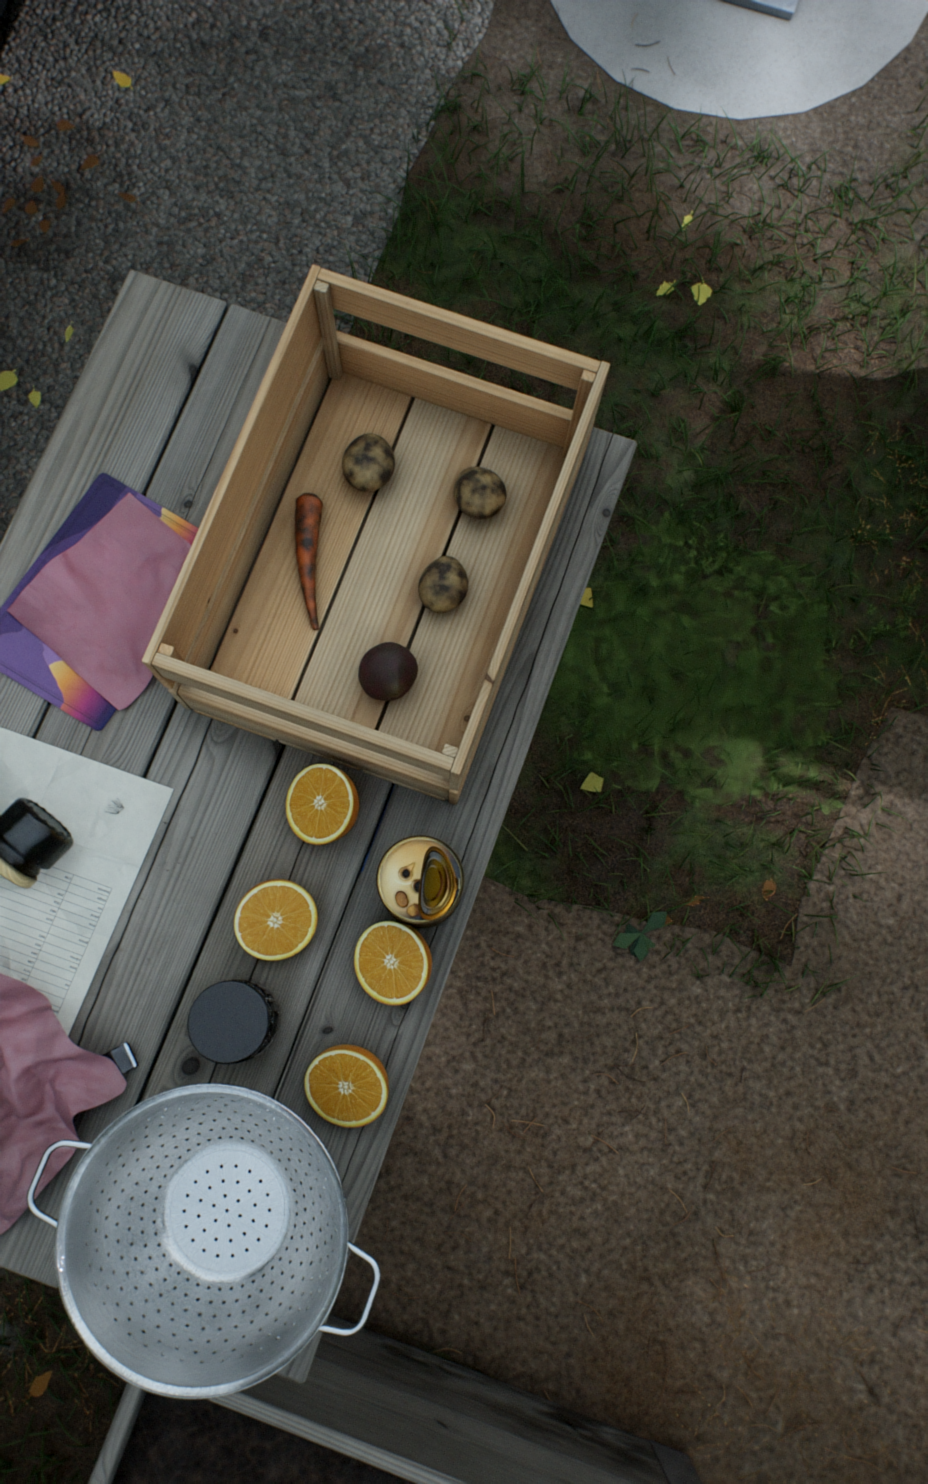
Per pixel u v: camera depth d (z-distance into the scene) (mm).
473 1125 1760
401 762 1018
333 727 927
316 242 2081
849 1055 1789
